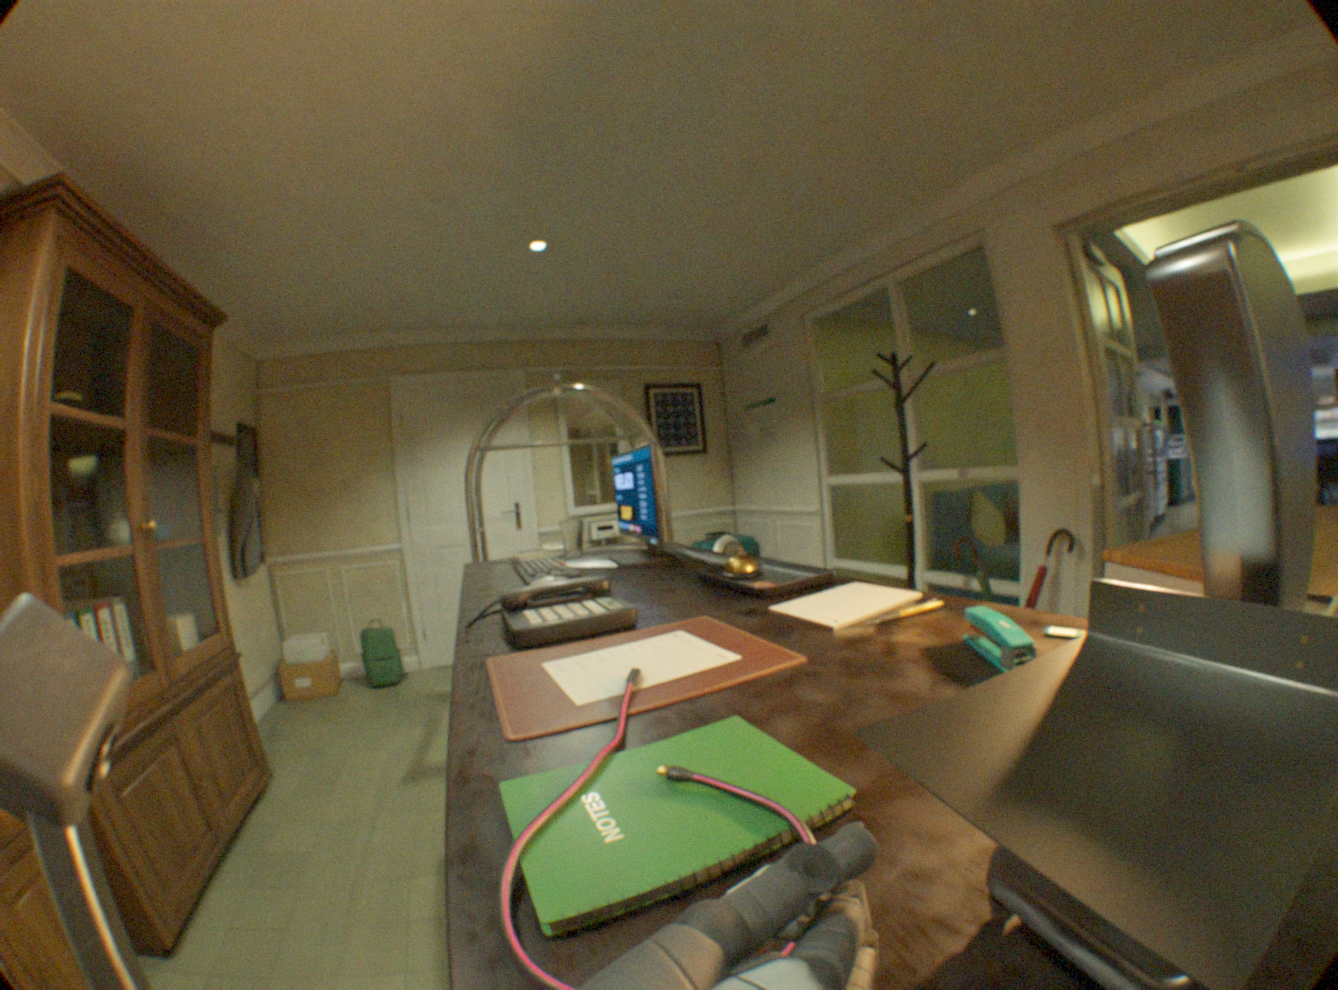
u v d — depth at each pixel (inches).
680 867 8.94
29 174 19.97
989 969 4.98
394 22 30.72
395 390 122.00
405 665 122.44
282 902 36.81
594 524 139.05
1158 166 37.23
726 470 161.10
